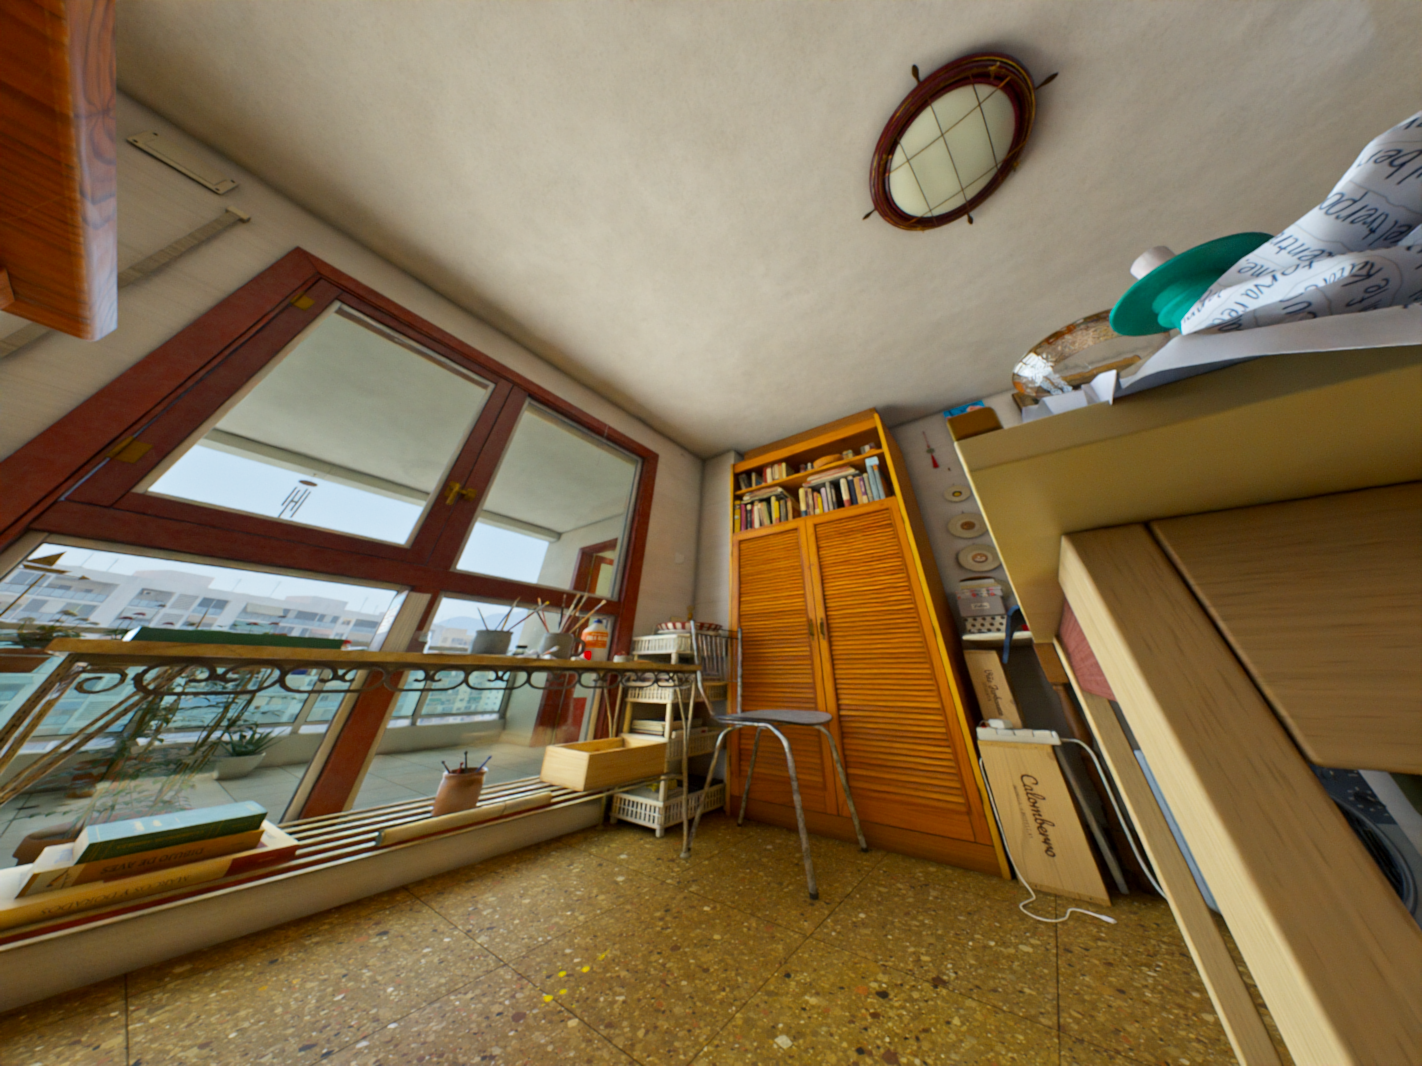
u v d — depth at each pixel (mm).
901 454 2244
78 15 110
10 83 121
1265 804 93
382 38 957
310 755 2363
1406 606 94
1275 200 1269
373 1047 550
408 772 2128
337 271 1306
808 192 1255
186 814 665
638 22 932
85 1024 583
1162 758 125
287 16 926
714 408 2262
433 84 1031
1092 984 671
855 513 1793
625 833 1311
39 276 179
